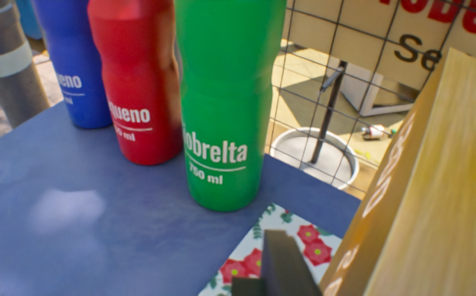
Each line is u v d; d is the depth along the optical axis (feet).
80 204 0.995
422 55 1.846
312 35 2.206
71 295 0.781
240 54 0.626
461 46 1.681
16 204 0.972
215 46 0.615
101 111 1.205
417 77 1.941
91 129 1.255
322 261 0.892
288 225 0.976
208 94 0.712
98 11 0.756
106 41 0.800
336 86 2.827
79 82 1.089
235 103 0.719
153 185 1.072
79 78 1.079
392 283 0.188
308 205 1.046
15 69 2.188
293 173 1.144
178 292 0.816
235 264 0.876
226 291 0.817
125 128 1.012
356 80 5.533
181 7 0.602
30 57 2.304
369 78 5.179
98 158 1.145
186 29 0.623
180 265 0.873
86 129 1.254
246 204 1.014
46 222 0.935
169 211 1.001
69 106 1.184
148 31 0.795
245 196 0.976
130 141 1.048
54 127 1.253
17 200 0.984
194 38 0.622
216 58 0.633
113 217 0.970
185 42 0.647
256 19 0.583
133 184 1.070
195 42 0.626
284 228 0.968
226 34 0.594
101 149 1.178
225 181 0.893
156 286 0.823
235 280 0.209
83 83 1.096
